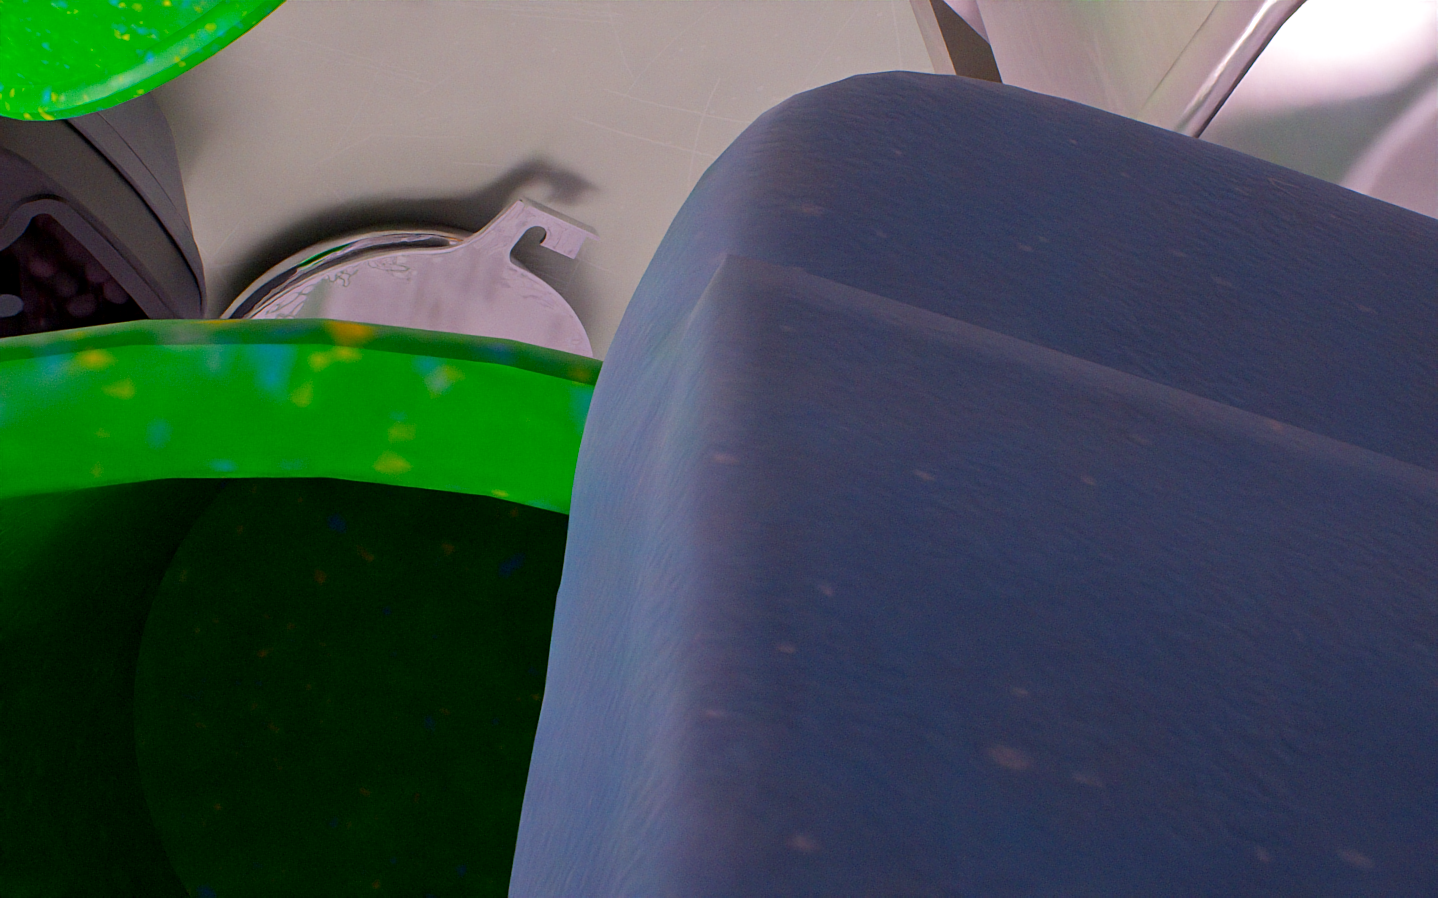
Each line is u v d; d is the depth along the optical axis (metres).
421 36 0.429
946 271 0.059
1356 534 0.051
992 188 0.064
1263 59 0.168
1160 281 0.063
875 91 0.067
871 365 0.051
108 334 0.074
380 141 0.447
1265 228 0.068
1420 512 0.053
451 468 0.076
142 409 0.075
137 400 0.075
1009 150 0.066
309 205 0.457
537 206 0.454
